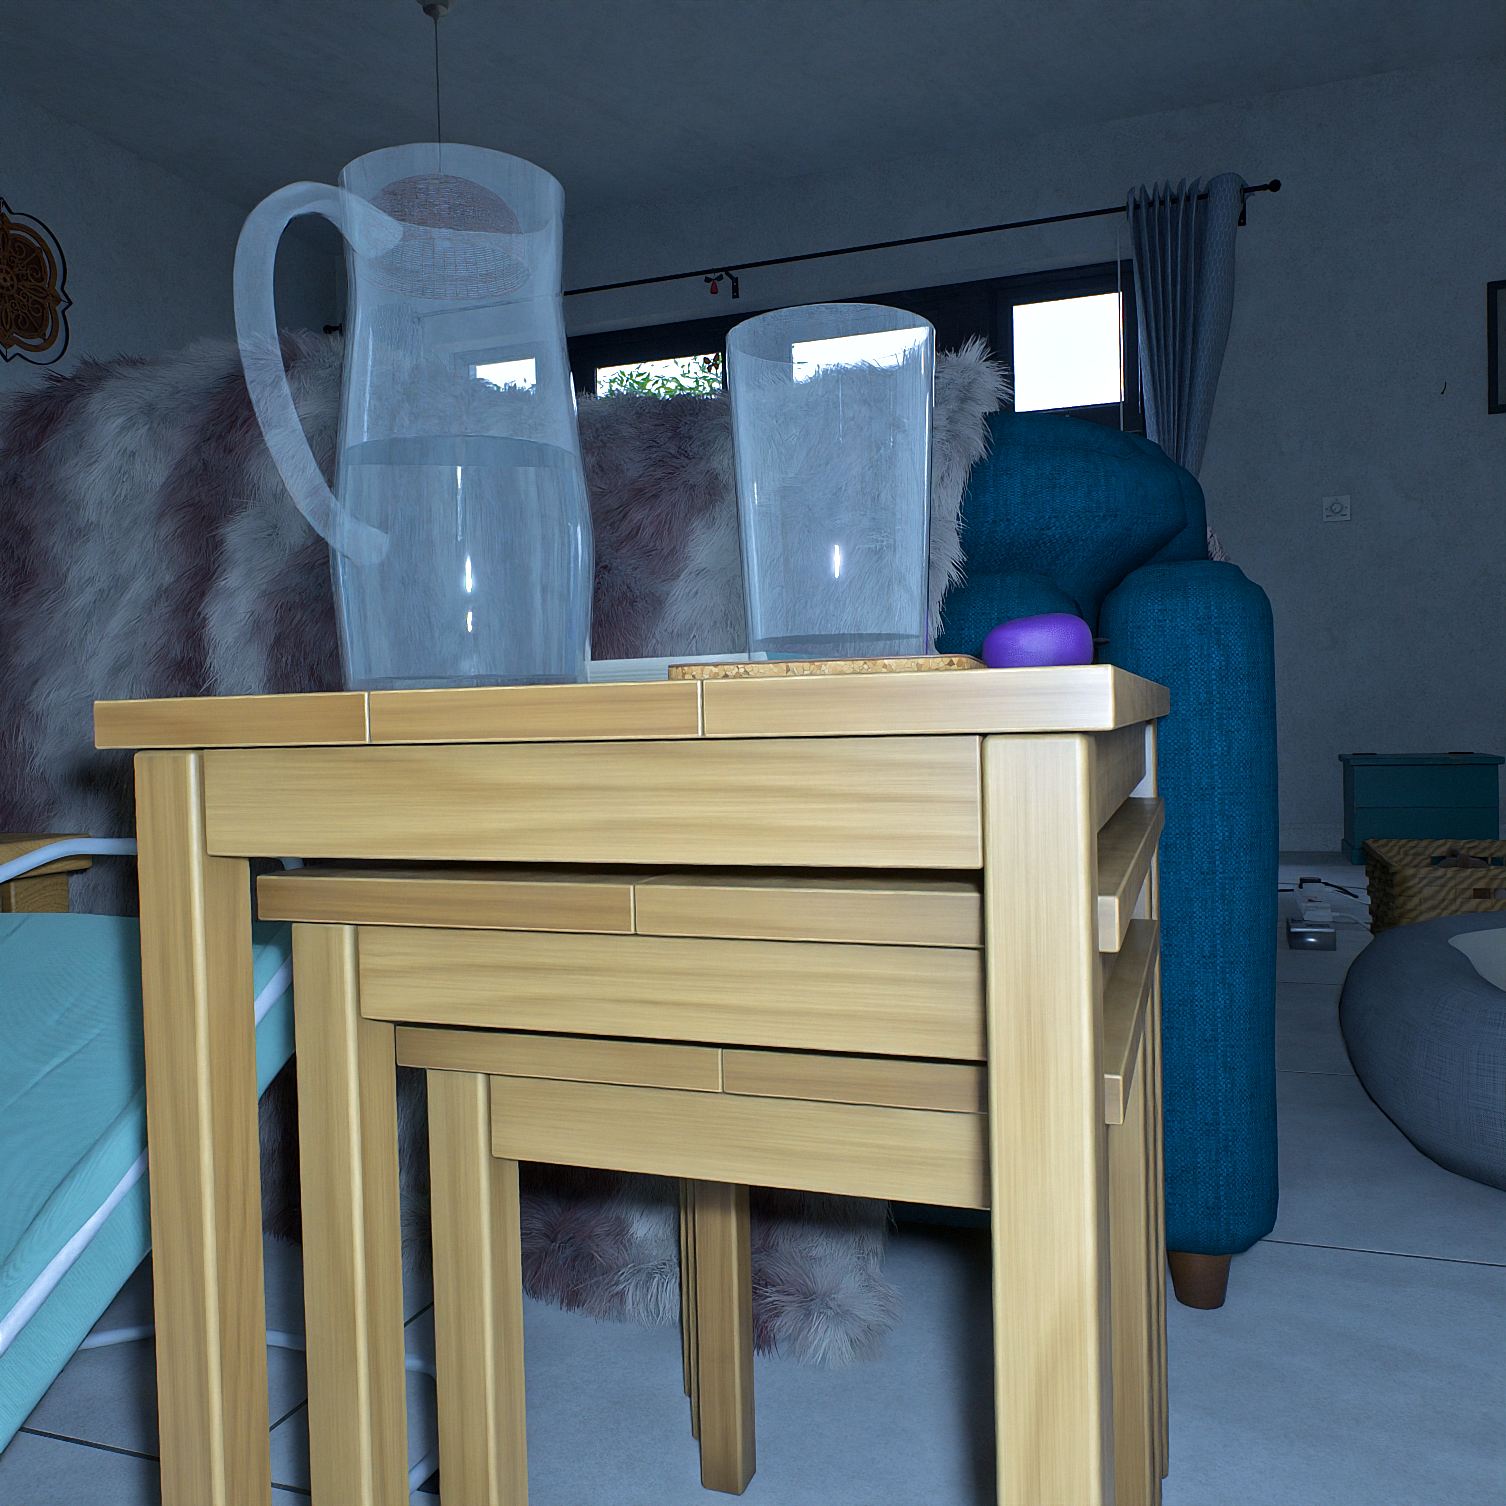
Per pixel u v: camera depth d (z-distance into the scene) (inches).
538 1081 21.02
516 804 16.51
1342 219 166.10
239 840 18.03
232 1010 18.74
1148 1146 30.70
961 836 14.56
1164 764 39.94
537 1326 41.98
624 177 189.86
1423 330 163.36
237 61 154.05
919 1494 32.47
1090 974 14.07
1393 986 57.34
